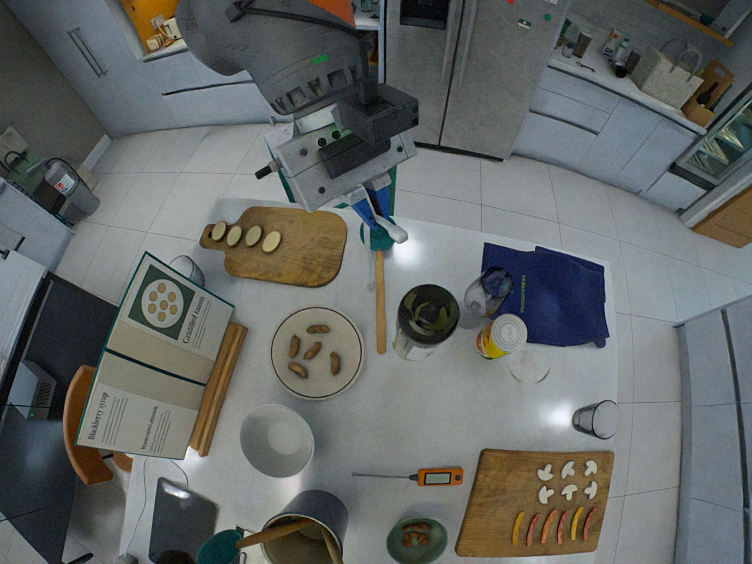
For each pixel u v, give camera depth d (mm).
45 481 864
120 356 389
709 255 1696
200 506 442
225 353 575
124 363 389
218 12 150
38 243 1493
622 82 1208
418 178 1961
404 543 418
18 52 1091
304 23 168
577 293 619
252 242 685
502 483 458
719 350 1005
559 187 1950
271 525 344
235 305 649
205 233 712
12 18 940
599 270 655
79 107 1875
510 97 1474
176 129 2375
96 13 1099
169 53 1560
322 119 233
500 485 457
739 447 714
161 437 436
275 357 587
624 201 1918
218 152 2157
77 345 1251
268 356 583
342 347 602
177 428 471
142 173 2139
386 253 696
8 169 1334
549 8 906
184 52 1529
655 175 1644
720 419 874
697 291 1556
